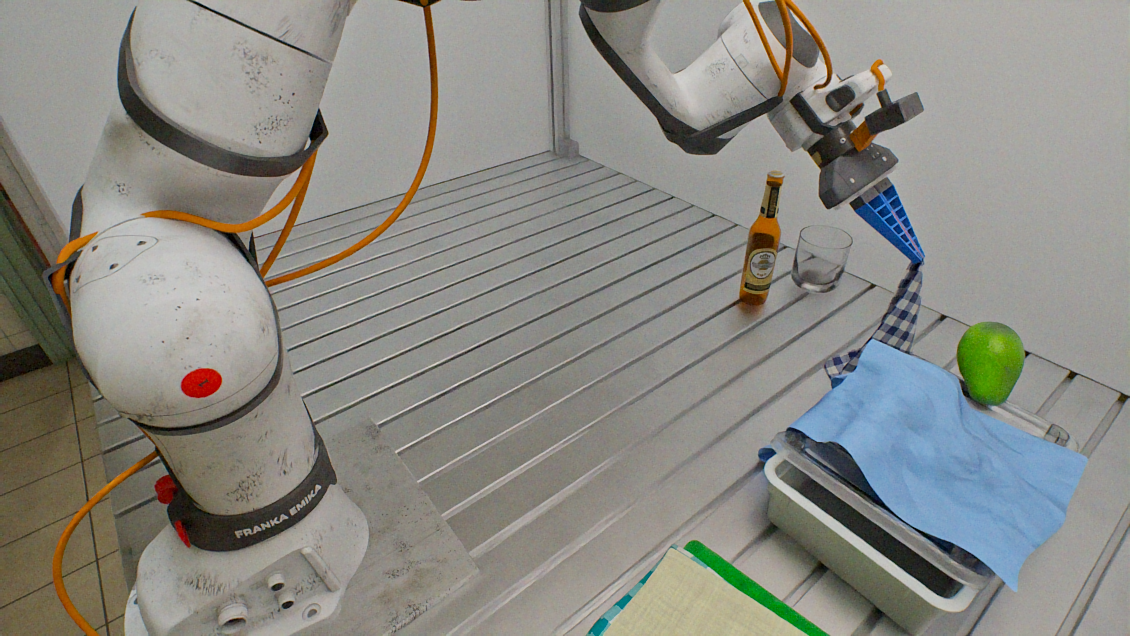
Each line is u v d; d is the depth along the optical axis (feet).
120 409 1.114
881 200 2.294
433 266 3.628
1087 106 2.379
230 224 1.312
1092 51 2.307
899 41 2.828
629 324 3.118
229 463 1.507
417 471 2.343
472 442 2.463
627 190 4.510
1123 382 2.632
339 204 4.238
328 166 4.068
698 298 3.307
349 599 1.891
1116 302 2.544
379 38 3.904
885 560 1.734
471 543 2.080
